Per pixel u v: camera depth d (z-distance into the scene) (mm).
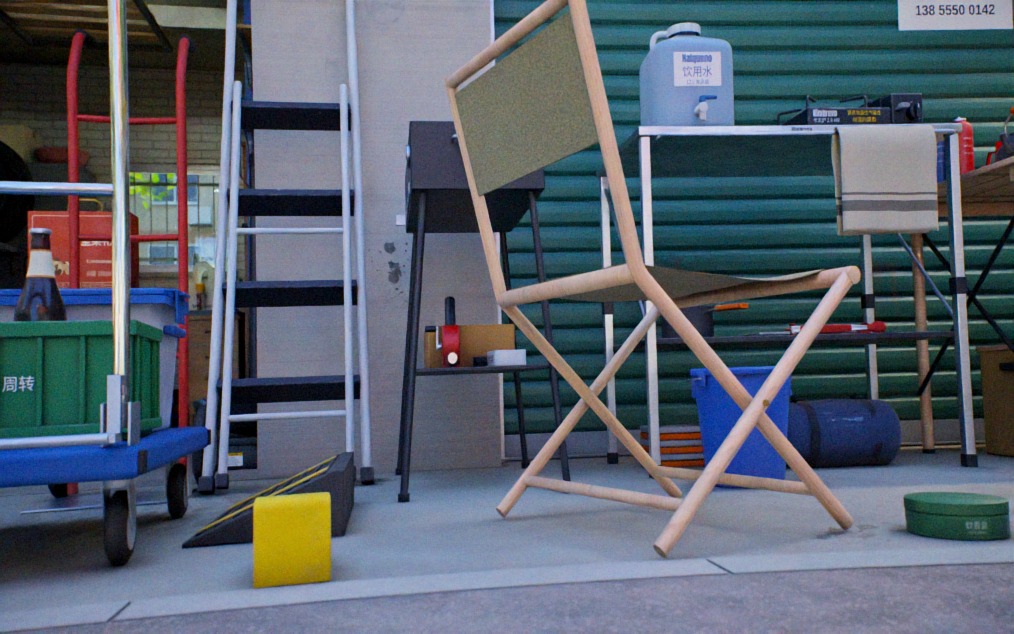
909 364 3300
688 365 3182
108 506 1448
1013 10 3436
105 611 1149
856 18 3351
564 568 1267
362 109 2898
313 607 1118
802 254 3268
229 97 2724
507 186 2186
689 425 2733
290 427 2806
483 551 1435
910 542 1432
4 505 2451
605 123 1342
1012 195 2943
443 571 1294
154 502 2279
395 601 1127
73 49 2587
